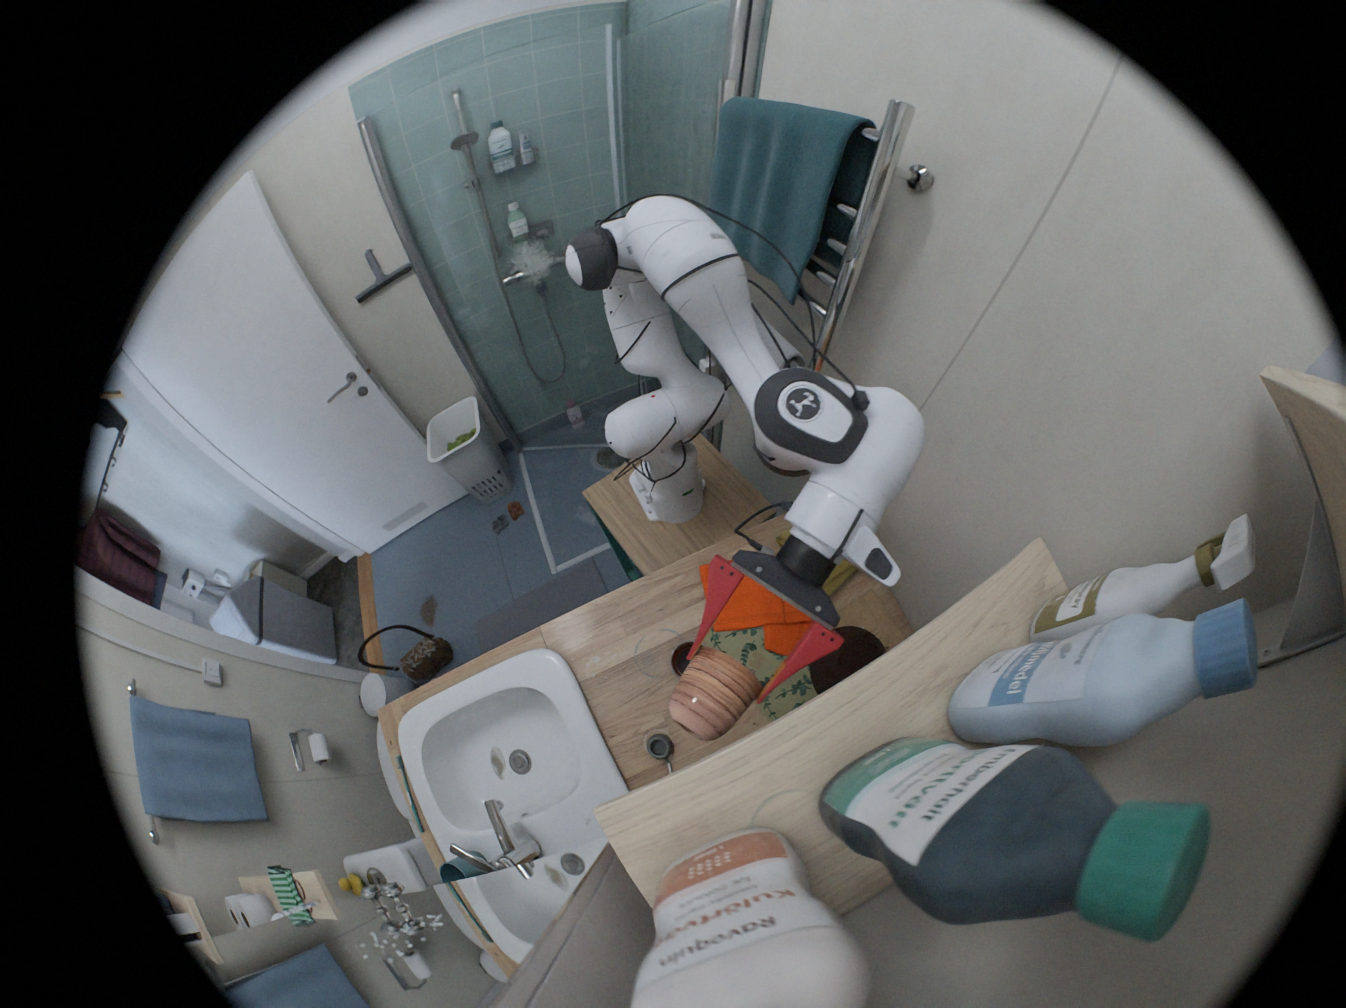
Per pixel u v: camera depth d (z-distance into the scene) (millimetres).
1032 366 299
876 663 313
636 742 665
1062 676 179
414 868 554
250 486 703
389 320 822
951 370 413
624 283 433
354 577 1550
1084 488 306
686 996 85
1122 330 172
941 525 579
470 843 537
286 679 723
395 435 1156
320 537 1296
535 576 1661
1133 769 160
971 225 248
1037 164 121
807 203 337
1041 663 219
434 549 1655
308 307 446
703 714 368
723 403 671
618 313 501
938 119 157
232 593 659
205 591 724
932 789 165
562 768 726
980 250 263
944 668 315
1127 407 211
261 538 1003
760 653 736
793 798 272
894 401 322
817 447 325
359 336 773
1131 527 259
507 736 735
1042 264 209
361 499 1273
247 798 297
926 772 194
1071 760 118
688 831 258
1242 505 110
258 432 580
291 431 723
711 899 165
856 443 326
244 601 738
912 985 126
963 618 332
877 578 356
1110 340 192
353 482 1165
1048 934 99
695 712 369
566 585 1650
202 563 638
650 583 765
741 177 390
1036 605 345
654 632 734
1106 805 76
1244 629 58
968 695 276
